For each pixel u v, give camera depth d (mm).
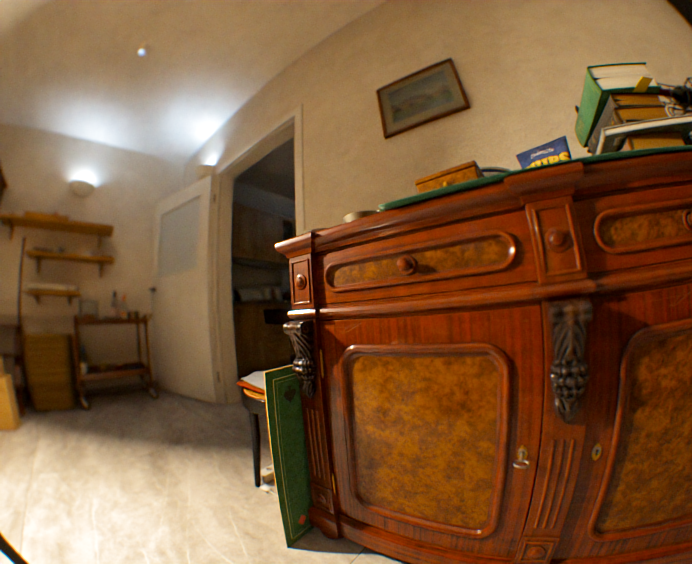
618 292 294
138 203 2329
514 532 333
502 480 368
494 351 410
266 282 3758
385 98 1129
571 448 300
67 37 657
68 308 1651
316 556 519
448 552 398
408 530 471
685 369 196
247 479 922
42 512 294
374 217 543
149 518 552
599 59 533
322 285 659
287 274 4122
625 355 273
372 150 1182
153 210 2478
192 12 1001
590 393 308
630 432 249
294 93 1581
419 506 470
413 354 513
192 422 1496
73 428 1016
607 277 303
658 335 240
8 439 535
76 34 687
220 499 760
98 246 1933
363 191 1204
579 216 336
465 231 459
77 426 1060
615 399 277
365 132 1210
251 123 1887
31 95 863
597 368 306
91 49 888
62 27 555
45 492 397
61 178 1583
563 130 687
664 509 139
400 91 1080
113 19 765
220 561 452
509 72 786
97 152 1894
